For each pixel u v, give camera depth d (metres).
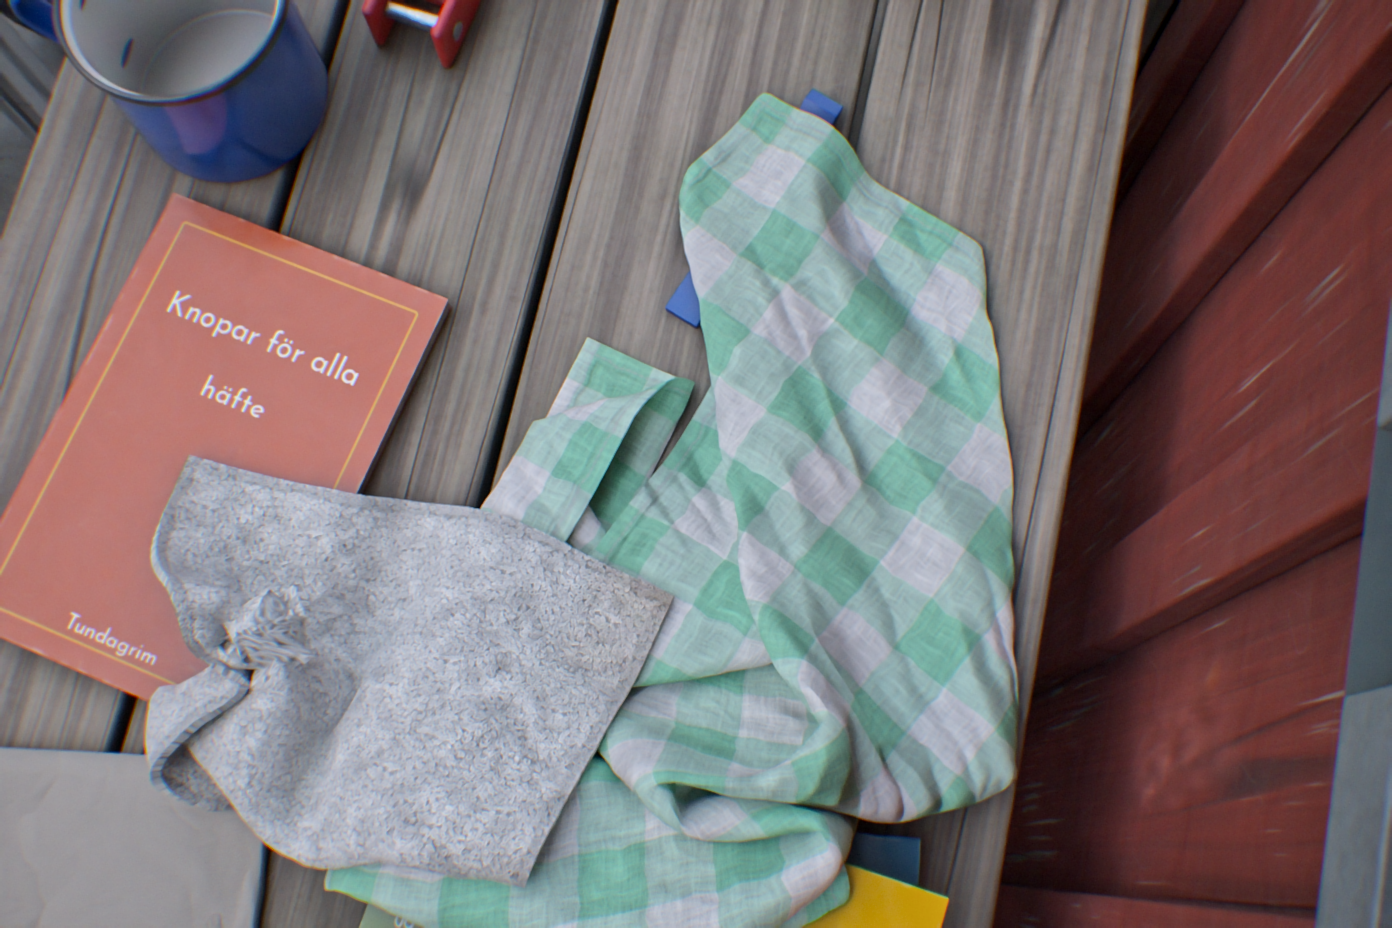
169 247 0.625
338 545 0.586
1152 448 0.688
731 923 0.502
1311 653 0.435
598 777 0.538
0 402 0.619
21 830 0.572
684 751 0.531
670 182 0.638
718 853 0.524
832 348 0.613
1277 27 0.622
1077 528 0.825
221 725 0.546
